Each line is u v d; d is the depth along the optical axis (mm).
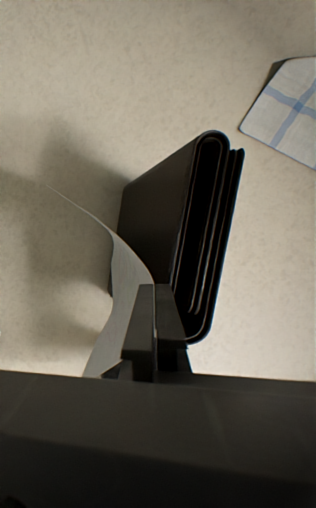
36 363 281
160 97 253
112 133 259
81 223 267
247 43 244
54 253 271
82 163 263
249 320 261
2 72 263
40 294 275
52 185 267
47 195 268
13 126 266
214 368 267
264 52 244
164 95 253
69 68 258
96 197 264
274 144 247
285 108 244
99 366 188
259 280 257
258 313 260
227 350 264
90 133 260
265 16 241
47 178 267
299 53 241
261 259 256
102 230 266
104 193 263
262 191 252
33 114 263
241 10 243
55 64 259
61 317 275
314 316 256
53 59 258
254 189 252
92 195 264
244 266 258
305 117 243
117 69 254
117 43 253
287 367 261
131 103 256
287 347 260
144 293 110
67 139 263
